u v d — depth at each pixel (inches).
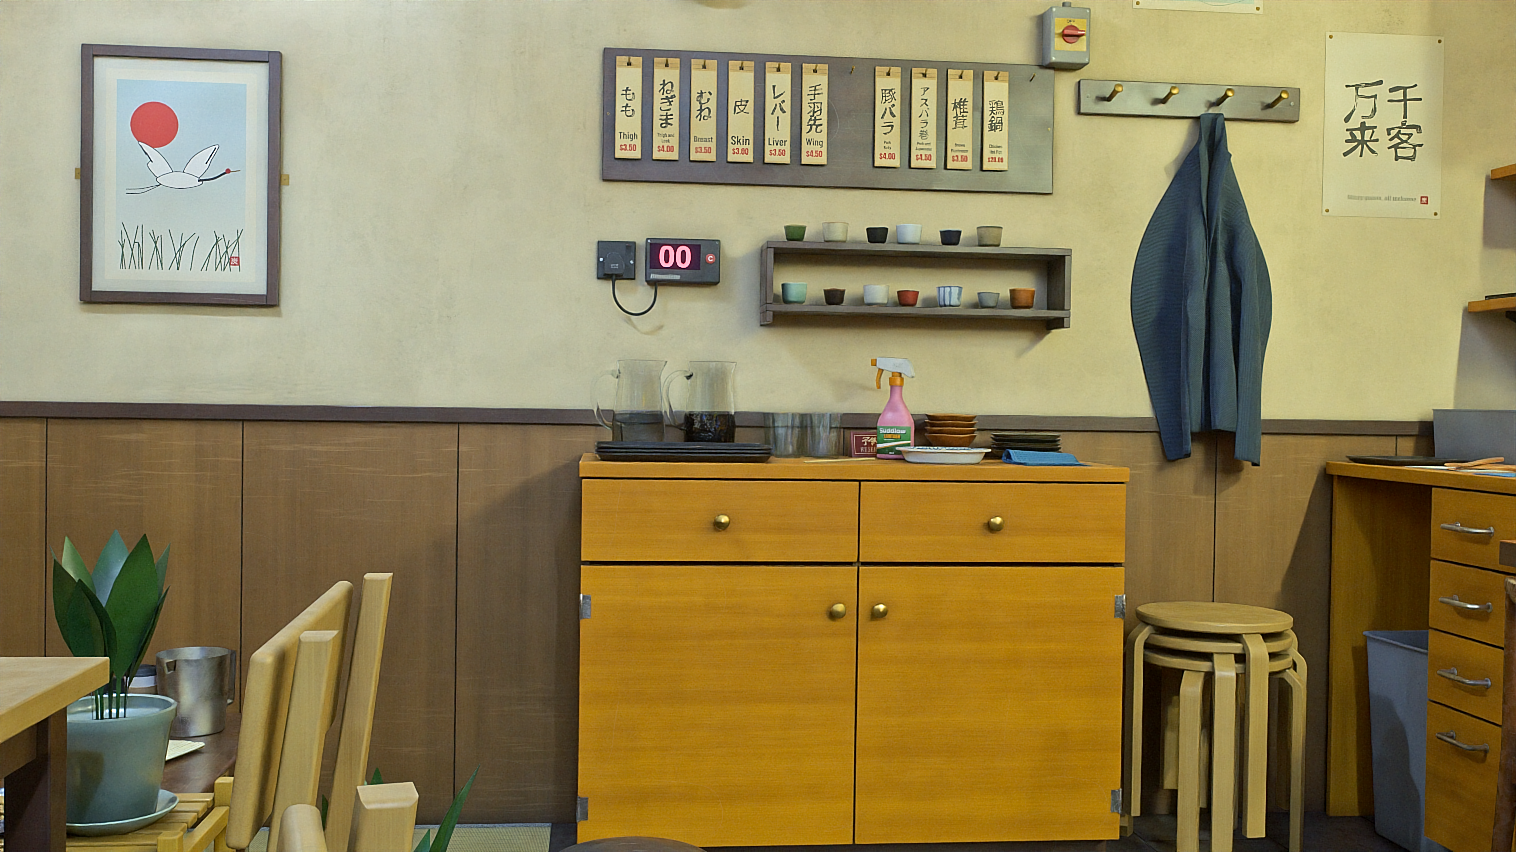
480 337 126.00
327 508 124.89
